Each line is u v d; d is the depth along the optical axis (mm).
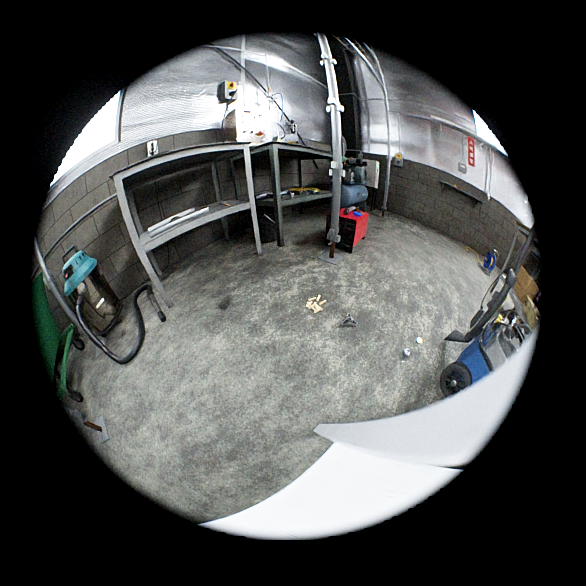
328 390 445
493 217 750
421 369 421
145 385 402
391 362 483
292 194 1116
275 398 436
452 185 1131
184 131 665
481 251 1259
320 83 941
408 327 592
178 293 881
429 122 741
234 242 1415
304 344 599
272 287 878
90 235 469
